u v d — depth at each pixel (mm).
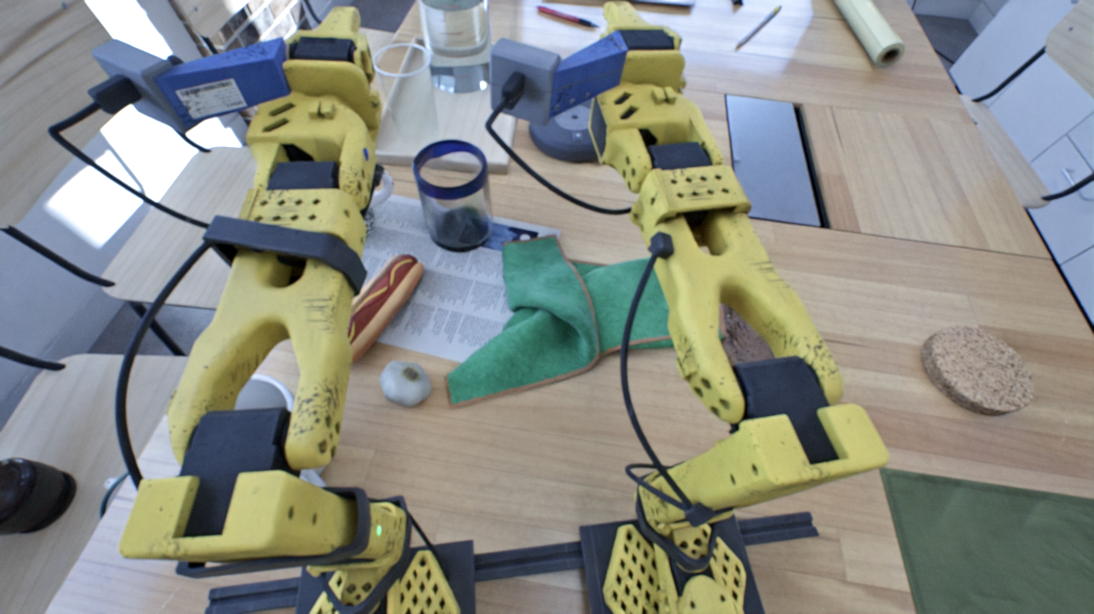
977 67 1830
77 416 711
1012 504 418
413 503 402
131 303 856
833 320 518
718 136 684
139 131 1314
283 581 351
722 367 186
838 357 493
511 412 448
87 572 366
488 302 514
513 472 419
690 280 209
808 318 201
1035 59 1132
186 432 166
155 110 235
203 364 179
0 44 688
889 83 774
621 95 271
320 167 232
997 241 591
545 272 525
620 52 253
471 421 442
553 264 536
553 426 442
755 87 754
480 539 389
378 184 268
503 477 416
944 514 412
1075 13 1049
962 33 2338
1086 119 1399
